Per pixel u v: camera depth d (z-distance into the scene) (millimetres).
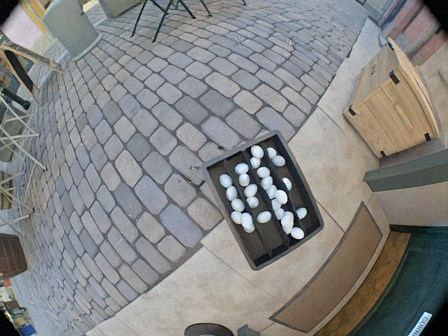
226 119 662
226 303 501
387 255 424
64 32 438
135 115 668
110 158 629
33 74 1079
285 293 504
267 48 766
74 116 691
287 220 478
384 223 538
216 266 540
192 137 642
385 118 402
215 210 588
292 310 470
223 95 687
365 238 526
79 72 792
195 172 613
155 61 741
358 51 846
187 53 753
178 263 548
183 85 696
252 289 515
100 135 653
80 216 576
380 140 500
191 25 833
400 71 192
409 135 307
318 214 493
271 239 551
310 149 629
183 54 749
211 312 490
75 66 823
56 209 570
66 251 522
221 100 674
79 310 413
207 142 643
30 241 488
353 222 552
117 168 620
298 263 534
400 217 422
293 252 545
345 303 449
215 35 786
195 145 635
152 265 540
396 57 198
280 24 844
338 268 505
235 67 717
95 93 716
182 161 622
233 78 707
